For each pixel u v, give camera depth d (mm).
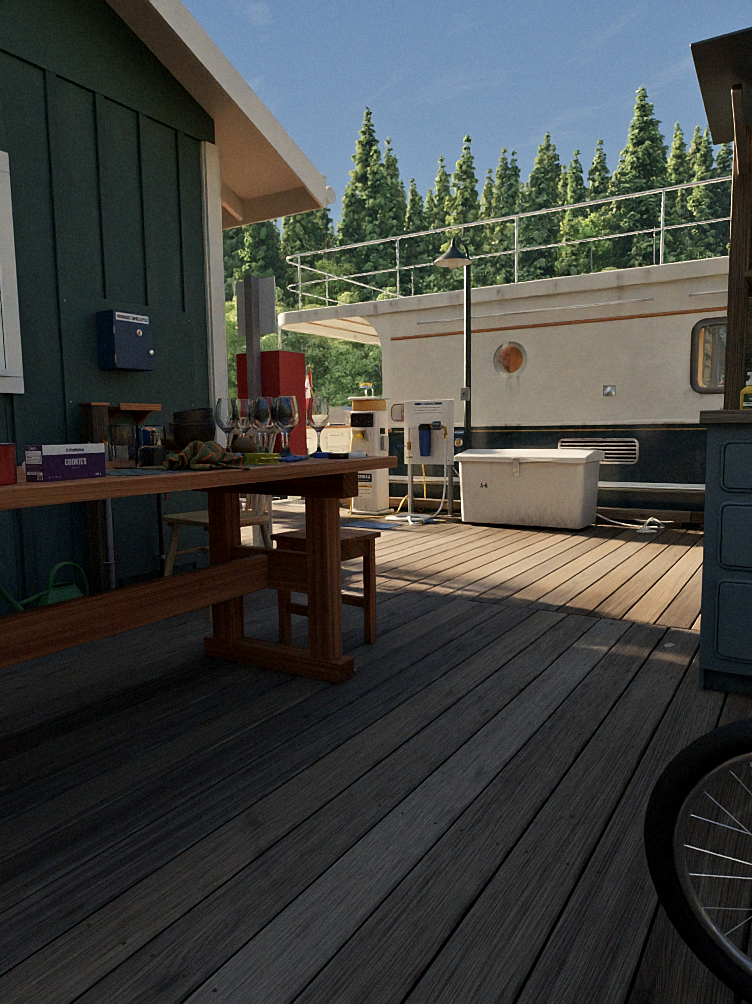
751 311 2593
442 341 7112
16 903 1288
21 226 3020
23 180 3018
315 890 1306
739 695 2213
